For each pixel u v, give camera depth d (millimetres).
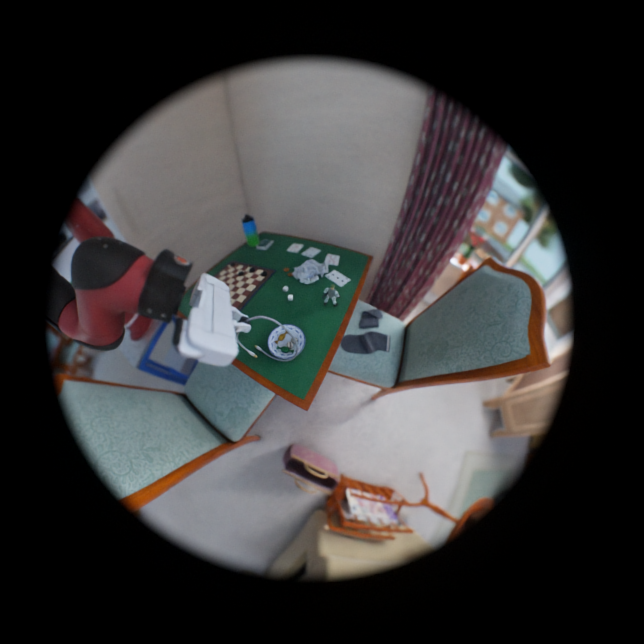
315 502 499
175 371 780
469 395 790
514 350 134
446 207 356
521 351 117
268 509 452
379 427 783
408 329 685
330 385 975
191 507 338
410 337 627
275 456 691
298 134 415
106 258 64
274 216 933
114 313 99
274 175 664
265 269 608
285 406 891
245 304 495
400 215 514
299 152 504
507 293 181
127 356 387
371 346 594
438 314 451
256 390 512
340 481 537
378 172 458
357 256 672
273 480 589
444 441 628
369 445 718
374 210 626
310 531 282
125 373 870
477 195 240
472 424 635
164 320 150
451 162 216
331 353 396
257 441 743
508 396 464
